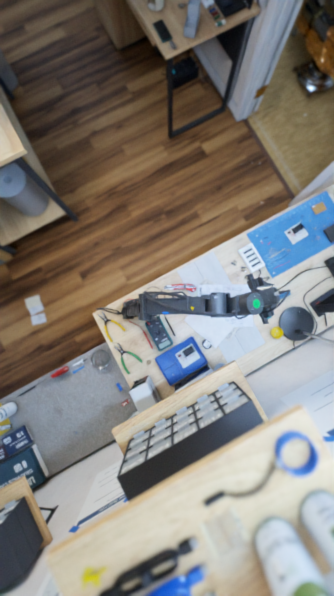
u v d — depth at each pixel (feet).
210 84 7.355
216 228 6.907
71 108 7.293
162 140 7.180
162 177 7.065
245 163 7.099
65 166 7.110
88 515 2.513
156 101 7.306
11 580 2.062
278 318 3.844
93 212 6.968
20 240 6.894
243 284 3.900
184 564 1.125
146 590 1.115
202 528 1.138
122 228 6.917
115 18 6.640
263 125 7.216
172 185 7.039
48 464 4.011
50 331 6.635
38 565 2.193
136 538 1.137
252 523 1.142
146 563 1.101
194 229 6.906
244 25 5.108
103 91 7.345
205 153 7.134
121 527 1.142
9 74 7.414
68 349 6.585
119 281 6.766
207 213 6.952
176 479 1.181
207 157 7.122
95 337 6.615
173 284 3.849
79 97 7.328
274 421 1.212
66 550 1.133
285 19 4.898
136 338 3.821
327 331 3.843
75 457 4.020
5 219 6.274
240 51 5.624
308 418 1.187
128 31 7.072
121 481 1.830
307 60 7.423
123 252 6.847
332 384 2.466
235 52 5.689
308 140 7.163
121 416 4.082
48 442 4.045
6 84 7.381
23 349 6.590
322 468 1.164
